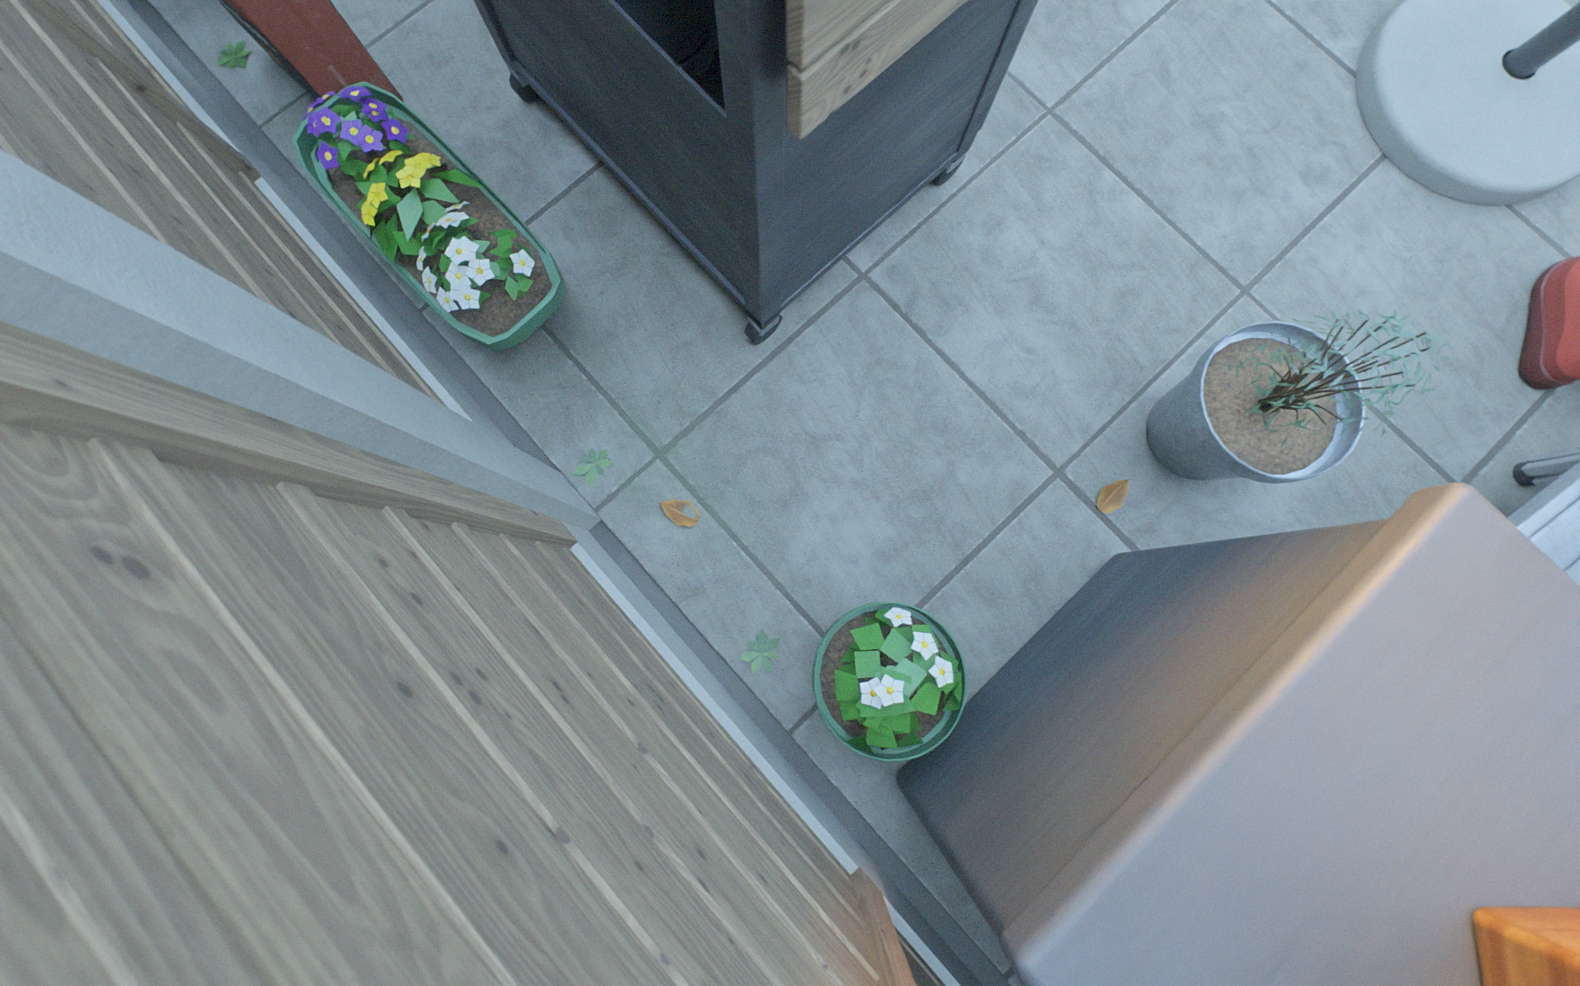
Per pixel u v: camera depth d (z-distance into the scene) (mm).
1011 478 1102
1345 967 475
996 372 1130
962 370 1131
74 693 193
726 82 578
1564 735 501
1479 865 487
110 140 609
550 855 336
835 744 1033
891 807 1019
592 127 1029
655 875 416
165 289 337
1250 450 932
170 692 221
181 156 760
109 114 656
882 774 1027
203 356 335
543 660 535
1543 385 1111
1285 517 1092
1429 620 514
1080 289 1155
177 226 585
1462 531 525
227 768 217
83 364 283
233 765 220
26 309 263
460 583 494
